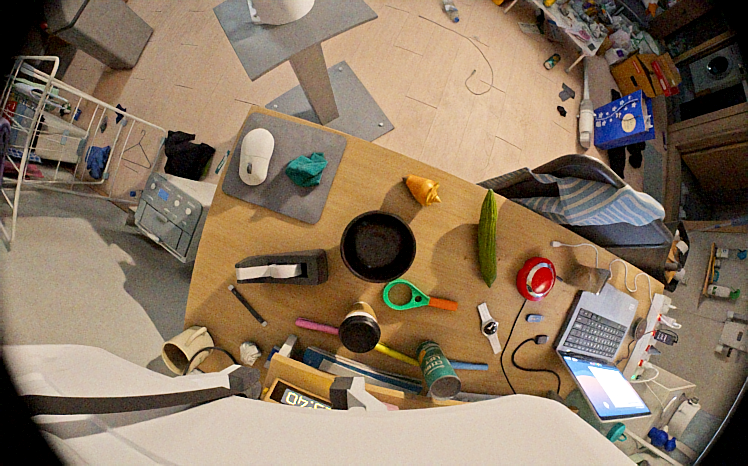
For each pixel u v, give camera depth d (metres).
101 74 1.035
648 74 1.016
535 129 1.232
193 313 0.419
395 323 0.446
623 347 0.491
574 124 1.254
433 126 1.192
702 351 0.653
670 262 0.798
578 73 1.265
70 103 1.005
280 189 0.429
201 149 1.068
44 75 0.347
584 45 0.983
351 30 1.166
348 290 0.440
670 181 1.289
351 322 0.335
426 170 0.449
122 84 1.059
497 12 1.226
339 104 1.150
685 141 1.143
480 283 0.456
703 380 0.551
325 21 0.445
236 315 0.426
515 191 0.551
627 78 1.175
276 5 0.385
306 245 0.436
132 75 1.065
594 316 0.458
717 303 0.669
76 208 0.688
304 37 0.443
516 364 0.463
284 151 0.429
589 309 0.459
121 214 0.961
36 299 0.227
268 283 0.431
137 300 0.508
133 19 0.848
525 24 1.238
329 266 0.438
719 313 0.630
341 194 0.440
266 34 0.437
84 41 0.625
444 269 0.451
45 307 0.237
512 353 0.462
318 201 0.433
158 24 1.072
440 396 0.321
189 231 0.637
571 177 0.376
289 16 0.424
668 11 0.953
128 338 0.370
